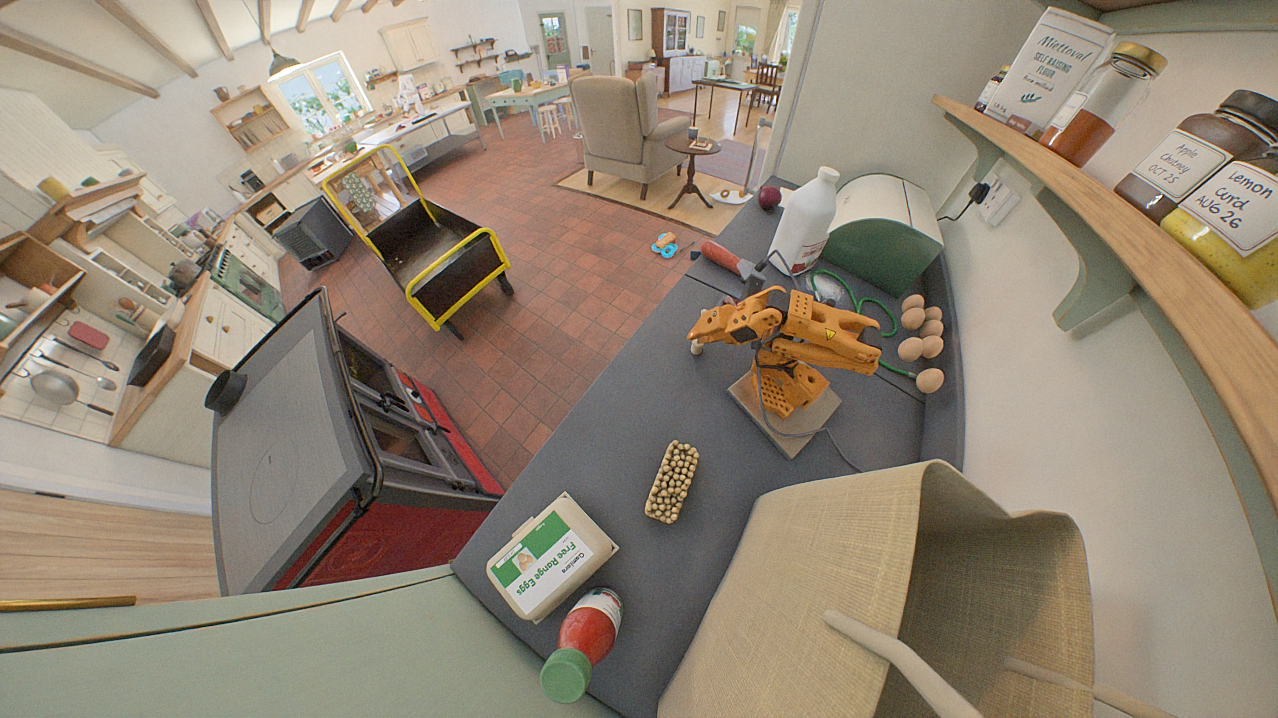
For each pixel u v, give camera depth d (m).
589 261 1.951
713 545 0.342
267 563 0.278
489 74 4.101
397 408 0.819
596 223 2.202
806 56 0.556
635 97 1.597
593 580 0.317
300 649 0.086
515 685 0.196
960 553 0.158
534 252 2.027
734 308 0.389
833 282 0.603
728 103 4.850
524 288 1.828
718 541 0.345
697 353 0.498
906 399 0.445
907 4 0.320
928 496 0.140
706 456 0.409
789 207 0.498
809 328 0.301
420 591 0.235
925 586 0.174
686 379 0.476
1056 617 0.064
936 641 0.130
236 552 0.269
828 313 0.309
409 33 2.434
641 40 3.896
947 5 0.273
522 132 3.848
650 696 0.233
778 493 0.299
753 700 0.116
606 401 0.456
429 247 1.751
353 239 2.439
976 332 0.381
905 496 0.116
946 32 0.315
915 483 0.114
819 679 0.090
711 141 1.936
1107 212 0.065
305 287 2.034
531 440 1.304
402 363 1.523
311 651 0.091
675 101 4.762
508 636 0.267
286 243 1.748
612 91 1.576
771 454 0.407
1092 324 0.159
